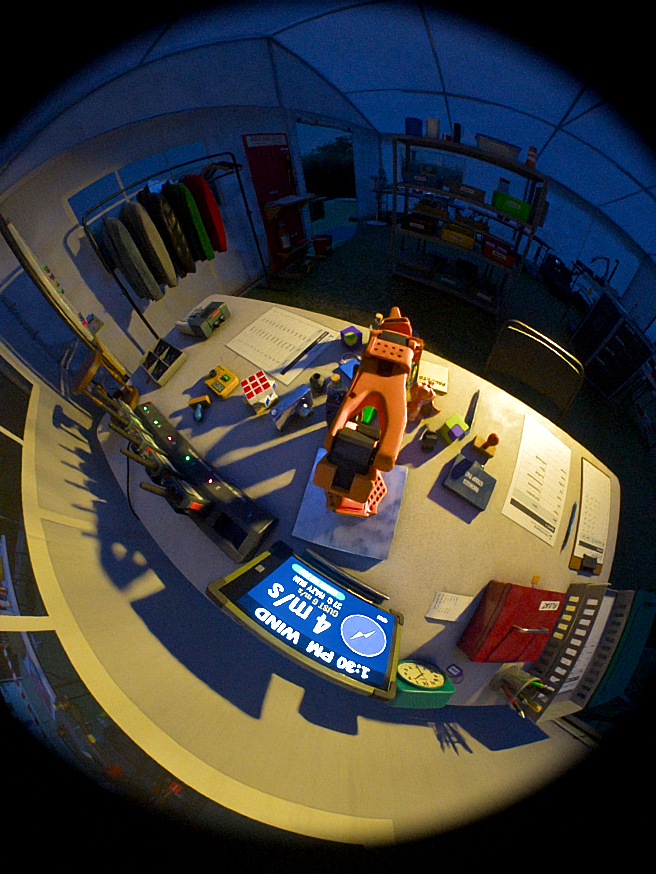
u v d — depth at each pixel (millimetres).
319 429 462
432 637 242
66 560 147
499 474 369
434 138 513
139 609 210
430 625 257
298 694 201
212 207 852
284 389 516
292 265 2296
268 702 155
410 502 376
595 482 279
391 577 317
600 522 222
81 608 102
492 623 183
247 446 460
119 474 457
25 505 119
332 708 175
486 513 340
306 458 437
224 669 198
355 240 2602
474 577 286
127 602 202
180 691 97
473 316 1640
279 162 1122
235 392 529
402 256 1799
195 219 827
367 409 445
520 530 304
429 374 489
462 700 125
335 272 2098
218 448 465
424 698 114
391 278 1972
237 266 1823
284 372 538
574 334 1217
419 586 301
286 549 339
